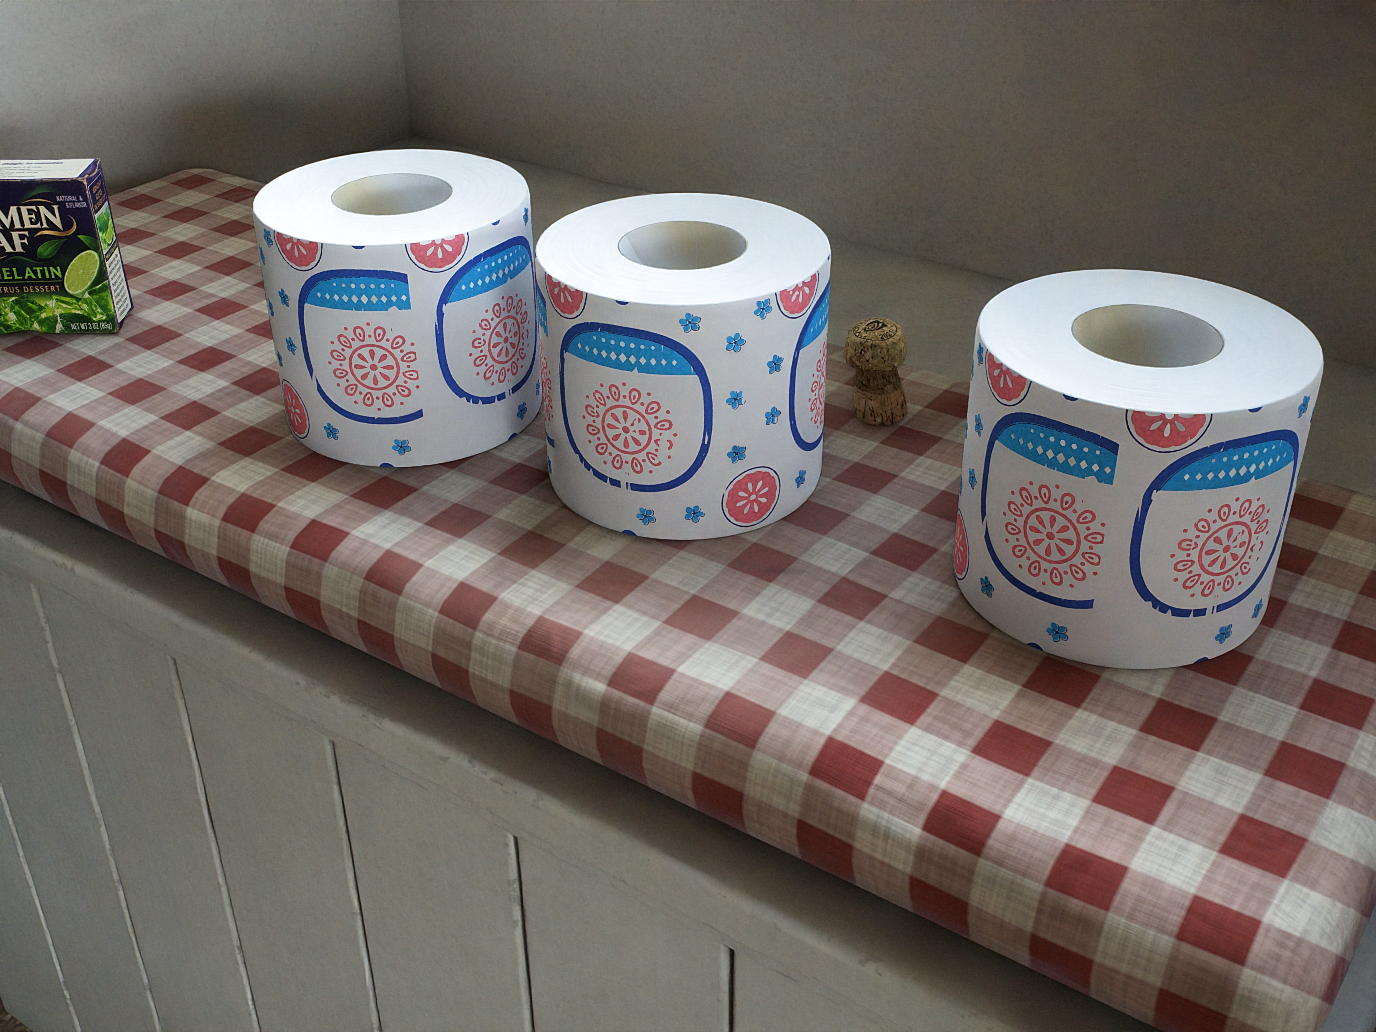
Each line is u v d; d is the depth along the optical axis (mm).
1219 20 723
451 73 1020
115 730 708
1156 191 778
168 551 592
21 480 636
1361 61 696
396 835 601
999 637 491
